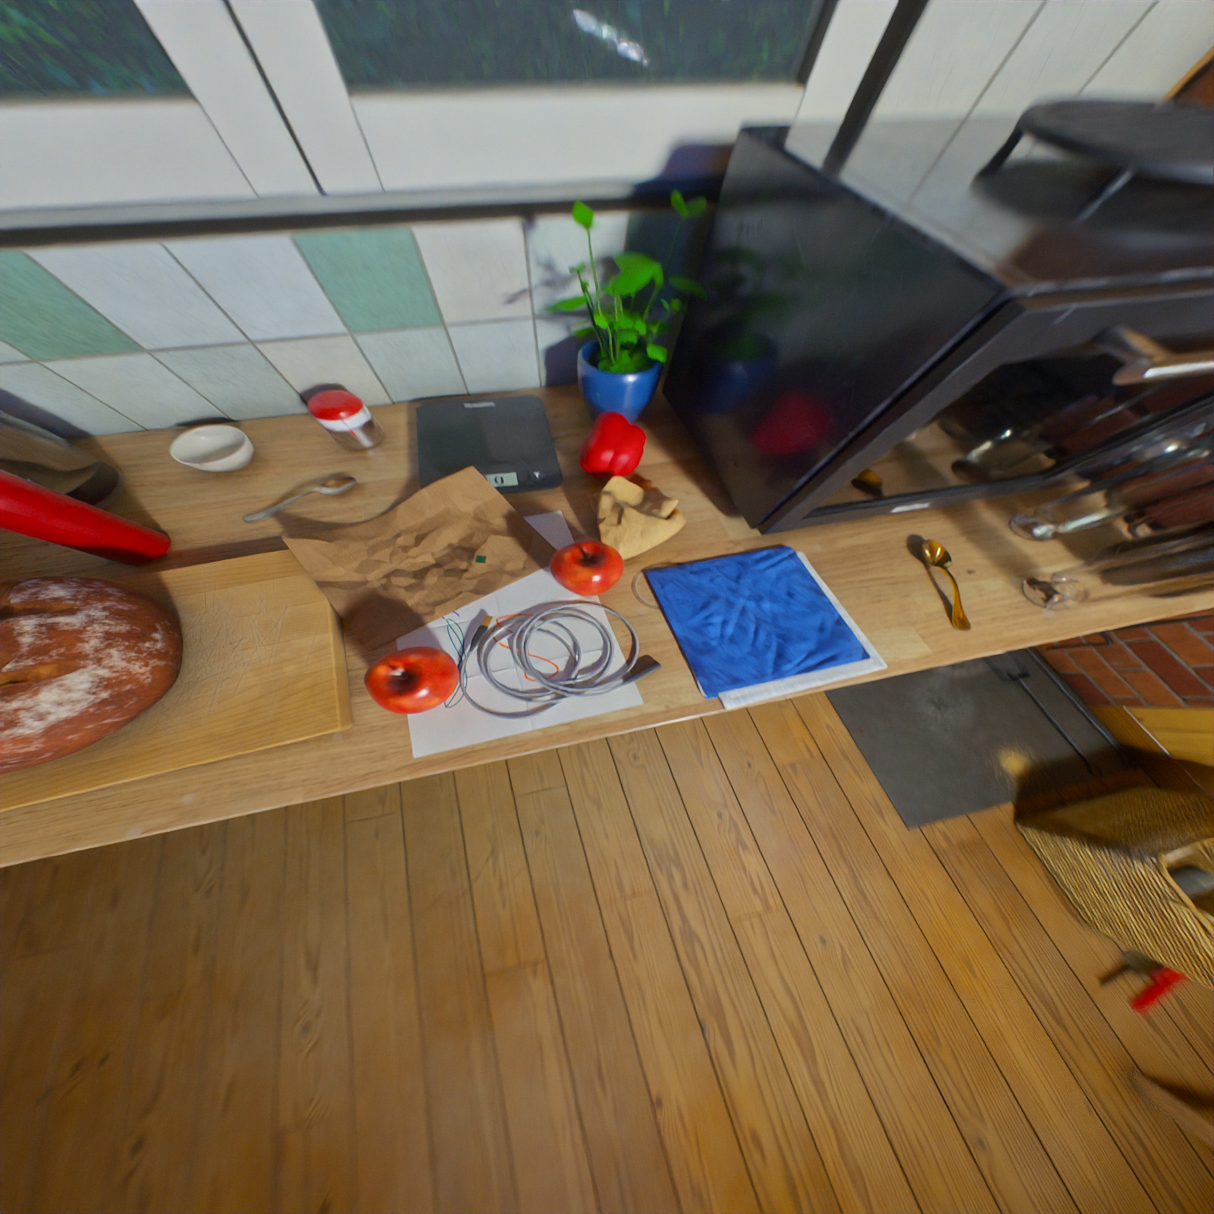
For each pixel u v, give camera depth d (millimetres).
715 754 1106
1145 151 188
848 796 1061
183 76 235
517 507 413
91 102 241
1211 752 979
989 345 172
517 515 402
